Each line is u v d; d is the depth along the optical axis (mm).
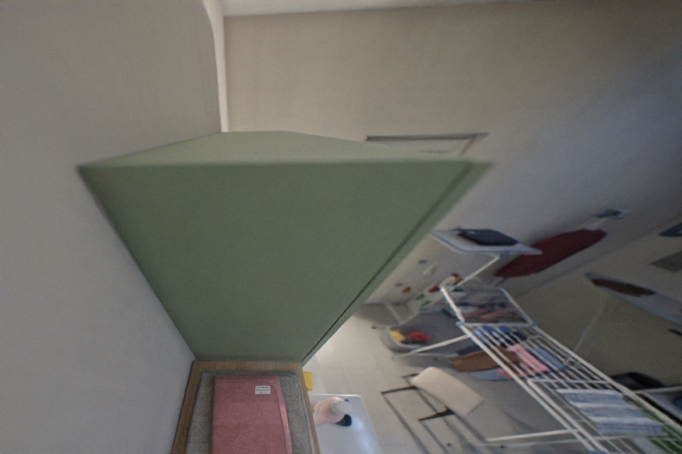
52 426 148
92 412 187
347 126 1296
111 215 197
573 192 1597
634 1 902
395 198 175
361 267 247
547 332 2477
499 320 2680
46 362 142
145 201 183
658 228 1824
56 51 144
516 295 2748
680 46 1000
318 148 230
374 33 994
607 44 1001
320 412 628
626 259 1974
